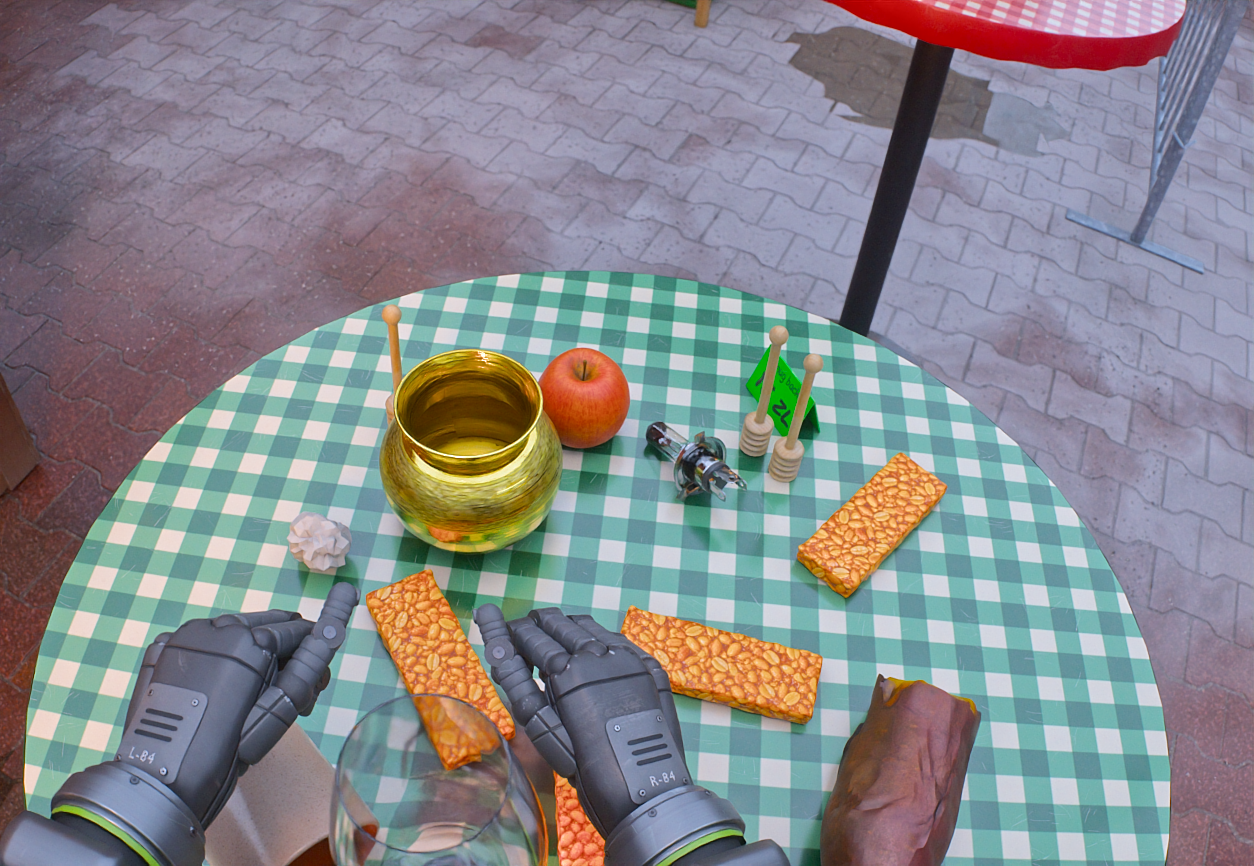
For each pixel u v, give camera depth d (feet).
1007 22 4.079
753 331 2.683
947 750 1.778
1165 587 6.571
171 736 1.281
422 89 9.630
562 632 1.659
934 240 8.752
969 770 1.943
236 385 2.420
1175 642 6.299
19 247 7.807
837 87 10.297
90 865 1.083
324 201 8.415
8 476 6.160
